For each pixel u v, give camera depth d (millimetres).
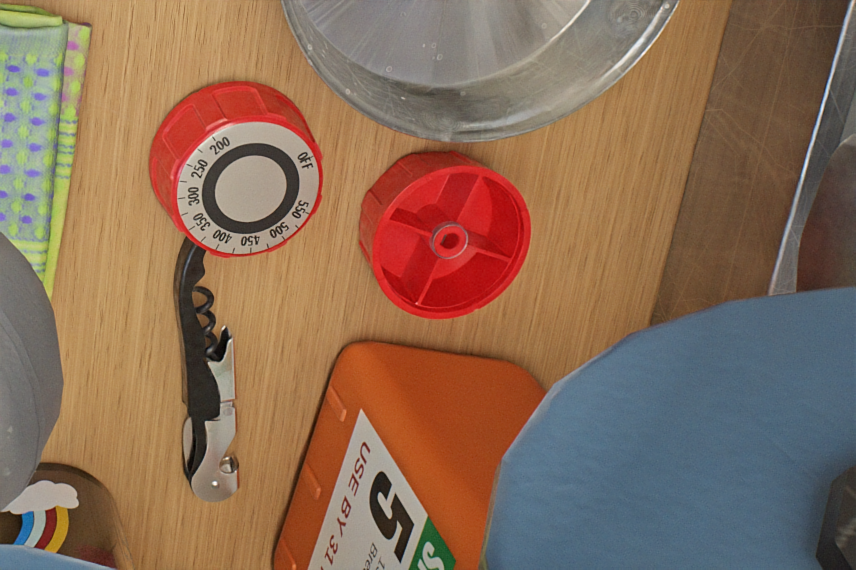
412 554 407
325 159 471
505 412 458
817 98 432
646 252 509
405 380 463
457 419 443
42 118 429
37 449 79
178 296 468
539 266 503
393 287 471
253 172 437
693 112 492
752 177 462
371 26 444
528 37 456
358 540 445
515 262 471
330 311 493
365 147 473
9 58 418
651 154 495
